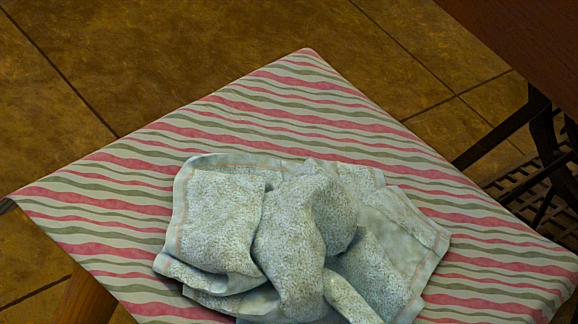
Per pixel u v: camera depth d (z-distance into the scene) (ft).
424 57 6.126
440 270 2.787
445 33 6.368
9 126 4.797
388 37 6.164
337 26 6.094
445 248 2.780
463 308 2.714
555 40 2.974
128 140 2.784
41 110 4.927
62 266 4.331
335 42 5.977
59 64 5.186
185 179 2.643
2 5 5.376
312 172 2.742
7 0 5.415
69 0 5.559
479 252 2.878
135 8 5.672
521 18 3.033
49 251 4.365
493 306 2.748
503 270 2.855
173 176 2.747
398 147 3.086
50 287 4.240
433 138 5.621
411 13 6.415
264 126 2.989
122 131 4.984
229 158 2.787
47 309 4.163
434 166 3.068
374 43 6.080
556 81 3.018
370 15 6.271
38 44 5.245
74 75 5.161
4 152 4.678
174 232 2.519
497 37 3.118
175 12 5.748
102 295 2.785
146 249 2.547
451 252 2.847
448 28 6.416
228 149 2.879
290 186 2.555
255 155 2.830
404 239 2.758
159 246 2.567
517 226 2.991
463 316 2.694
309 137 3.011
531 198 4.984
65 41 5.319
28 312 4.127
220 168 2.775
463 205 2.989
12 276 4.225
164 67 5.397
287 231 2.463
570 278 2.921
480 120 5.853
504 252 2.906
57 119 4.916
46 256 4.343
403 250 2.754
